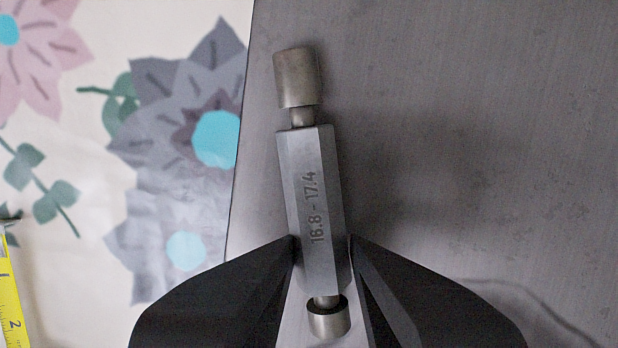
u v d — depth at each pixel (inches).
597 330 5.67
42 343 6.55
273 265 4.04
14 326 6.27
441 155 5.47
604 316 5.63
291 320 6.10
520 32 5.12
